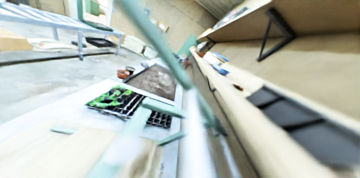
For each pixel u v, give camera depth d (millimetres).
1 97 869
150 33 86
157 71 1469
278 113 144
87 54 2059
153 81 1176
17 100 906
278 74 364
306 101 256
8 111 821
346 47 257
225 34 878
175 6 2875
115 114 523
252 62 525
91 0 4730
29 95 982
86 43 1928
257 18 433
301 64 321
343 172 120
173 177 436
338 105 210
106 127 467
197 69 1337
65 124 392
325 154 95
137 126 196
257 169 252
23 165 273
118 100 606
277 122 140
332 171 101
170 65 108
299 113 125
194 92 130
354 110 191
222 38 1057
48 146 324
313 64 294
